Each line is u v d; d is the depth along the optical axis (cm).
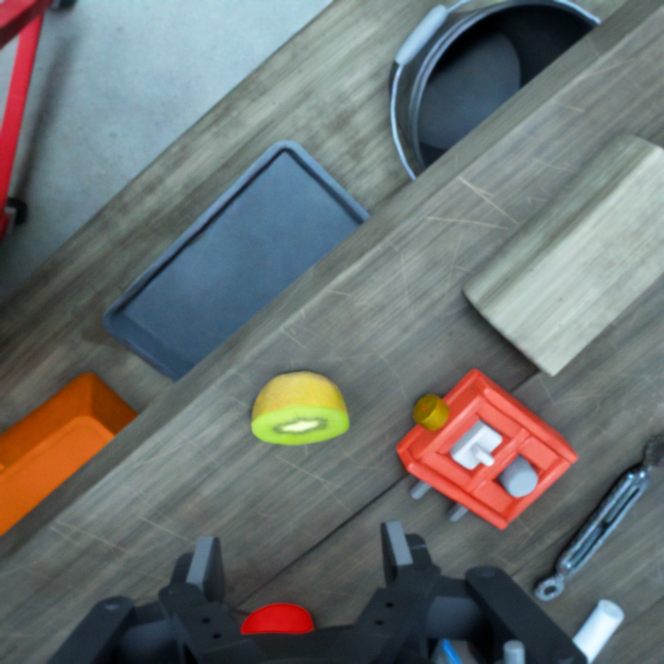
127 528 52.7
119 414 124.3
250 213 121.1
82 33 119.2
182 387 51.7
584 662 18.0
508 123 47.0
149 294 123.3
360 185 123.3
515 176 47.3
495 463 54.4
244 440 51.6
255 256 124.5
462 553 61.1
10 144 105.2
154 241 119.8
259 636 20.7
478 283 48.6
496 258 48.8
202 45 124.3
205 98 128.3
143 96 125.8
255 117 114.7
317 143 118.7
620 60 45.4
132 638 22.1
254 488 53.5
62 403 121.4
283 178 119.7
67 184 129.4
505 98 120.9
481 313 46.9
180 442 50.5
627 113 47.1
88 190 130.7
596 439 58.8
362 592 60.6
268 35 125.9
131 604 22.4
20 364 123.8
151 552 54.1
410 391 52.8
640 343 55.6
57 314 121.5
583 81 45.5
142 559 54.2
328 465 54.1
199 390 49.8
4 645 55.1
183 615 20.7
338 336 49.6
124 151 129.1
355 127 118.9
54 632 55.5
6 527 118.5
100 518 51.8
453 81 117.8
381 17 112.1
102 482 50.6
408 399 53.1
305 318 48.5
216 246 122.3
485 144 47.1
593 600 67.9
